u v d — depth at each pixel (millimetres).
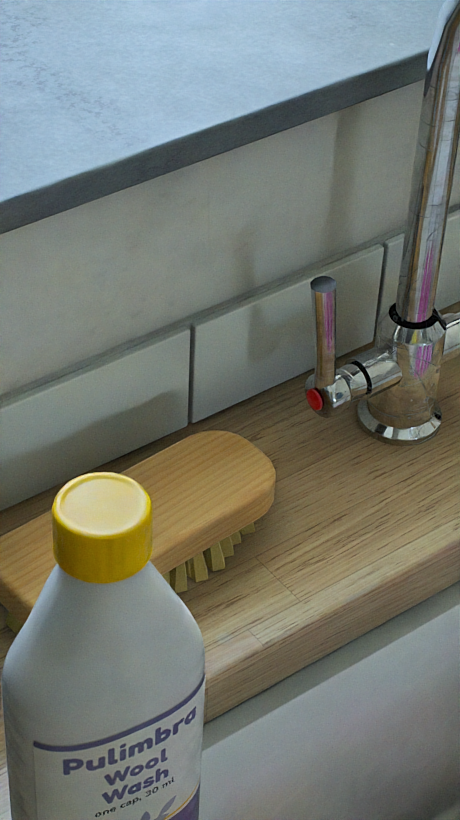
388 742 1036
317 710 958
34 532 904
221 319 1001
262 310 1021
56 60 939
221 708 918
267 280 1023
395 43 969
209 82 927
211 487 936
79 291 928
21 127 884
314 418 1054
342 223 1037
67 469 991
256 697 935
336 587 945
